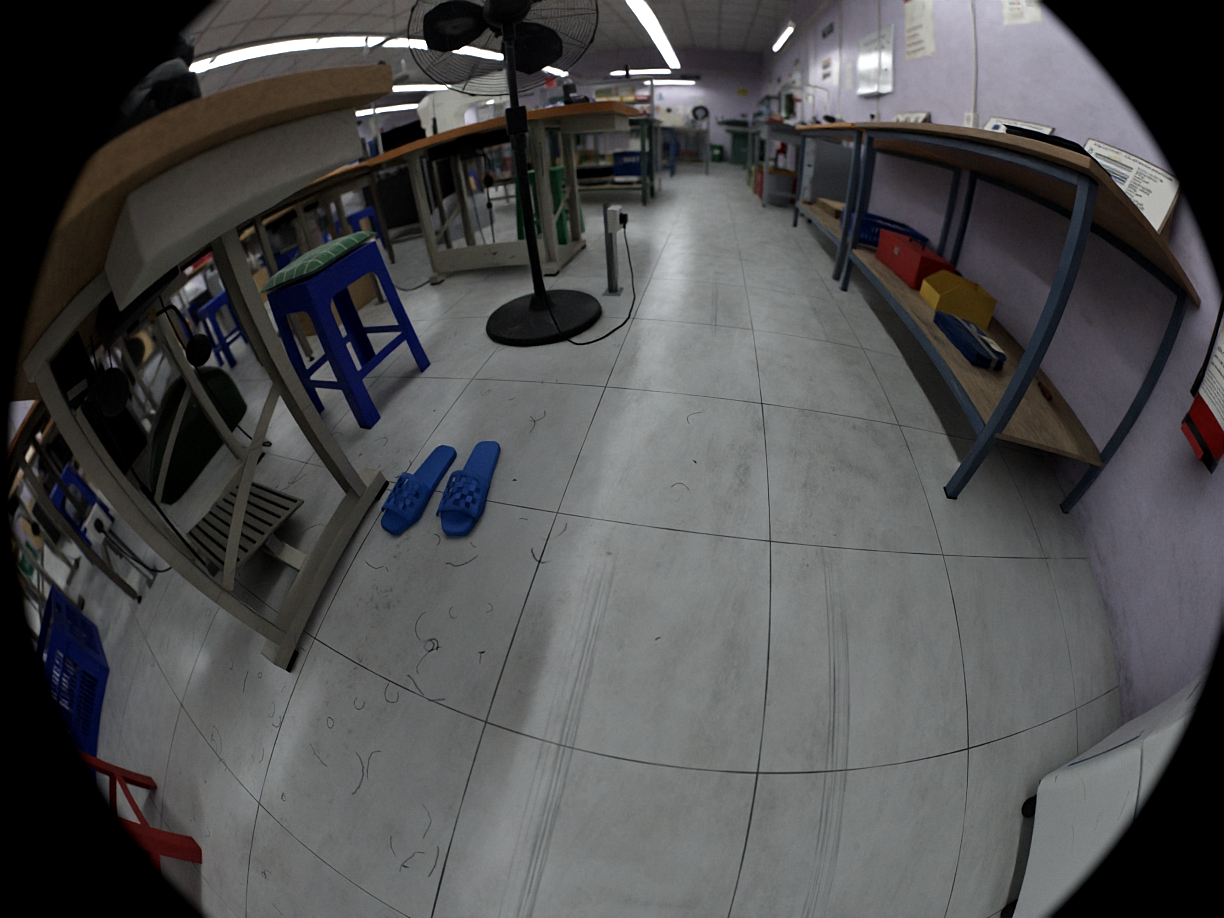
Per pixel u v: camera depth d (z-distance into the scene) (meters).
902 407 0.924
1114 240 0.265
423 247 2.429
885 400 0.945
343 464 0.652
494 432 0.900
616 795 0.401
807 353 1.103
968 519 0.657
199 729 0.318
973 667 0.441
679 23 3.975
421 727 0.455
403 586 0.626
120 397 0.311
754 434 0.862
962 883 0.160
